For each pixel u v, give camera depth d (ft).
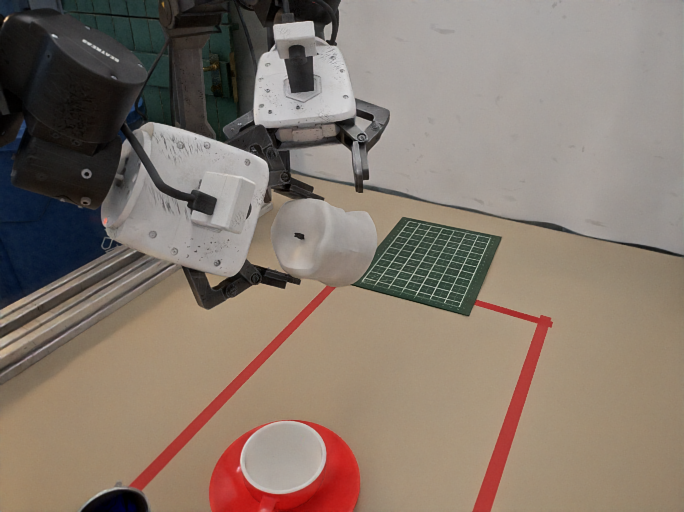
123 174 1.231
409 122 3.889
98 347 2.529
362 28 3.761
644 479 1.910
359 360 2.461
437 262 3.232
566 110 3.349
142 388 2.293
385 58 3.769
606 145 3.268
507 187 3.703
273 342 2.569
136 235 1.176
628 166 3.273
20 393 2.262
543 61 3.248
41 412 2.170
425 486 1.879
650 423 2.139
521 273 3.143
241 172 1.310
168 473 1.919
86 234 5.542
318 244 1.411
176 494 1.845
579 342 2.585
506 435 2.081
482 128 3.637
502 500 1.833
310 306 2.834
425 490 1.865
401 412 2.183
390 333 2.637
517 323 2.716
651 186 3.276
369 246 1.550
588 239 3.526
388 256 3.292
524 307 2.840
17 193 5.007
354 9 3.720
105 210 1.247
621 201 3.381
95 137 1.037
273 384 2.320
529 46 3.228
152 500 1.824
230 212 1.076
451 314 2.780
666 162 3.183
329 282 1.577
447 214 3.852
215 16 2.649
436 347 2.546
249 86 6.637
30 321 2.617
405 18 3.556
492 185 3.763
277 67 1.702
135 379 2.341
